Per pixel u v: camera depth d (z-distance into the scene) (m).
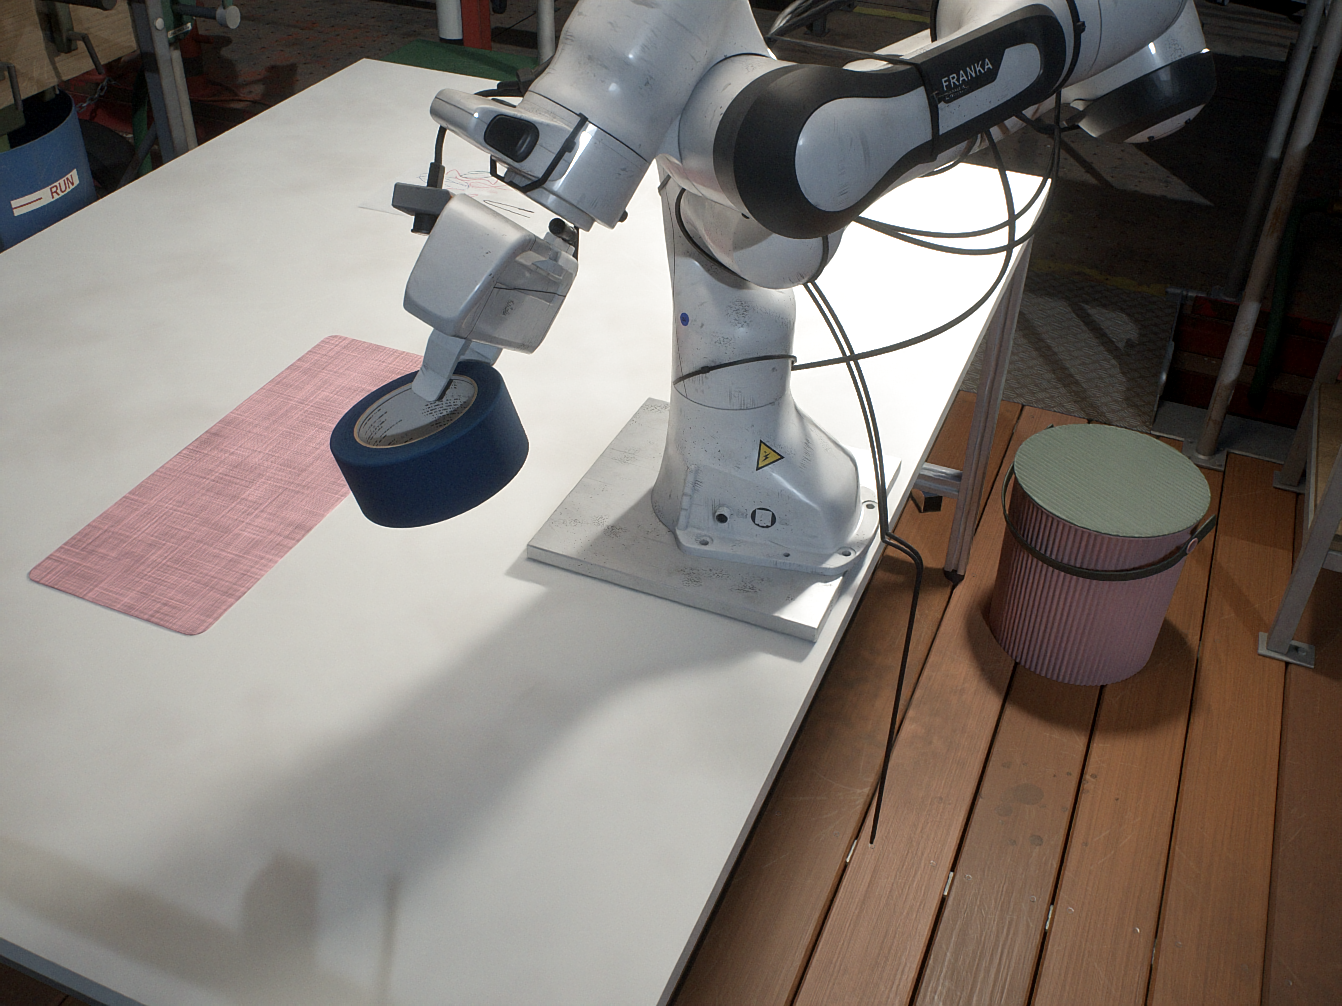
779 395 1.209
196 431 1.427
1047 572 2.152
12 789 1.026
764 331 1.157
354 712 1.103
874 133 0.776
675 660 1.162
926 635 2.344
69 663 1.139
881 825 2.002
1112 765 2.110
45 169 2.376
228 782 1.039
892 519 1.346
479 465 0.781
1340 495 2.115
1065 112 4.435
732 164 0.773
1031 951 1.830
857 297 1.706
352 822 1.011
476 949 0.924
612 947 0.929
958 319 1.243
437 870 0.977
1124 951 1.834
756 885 1.909
